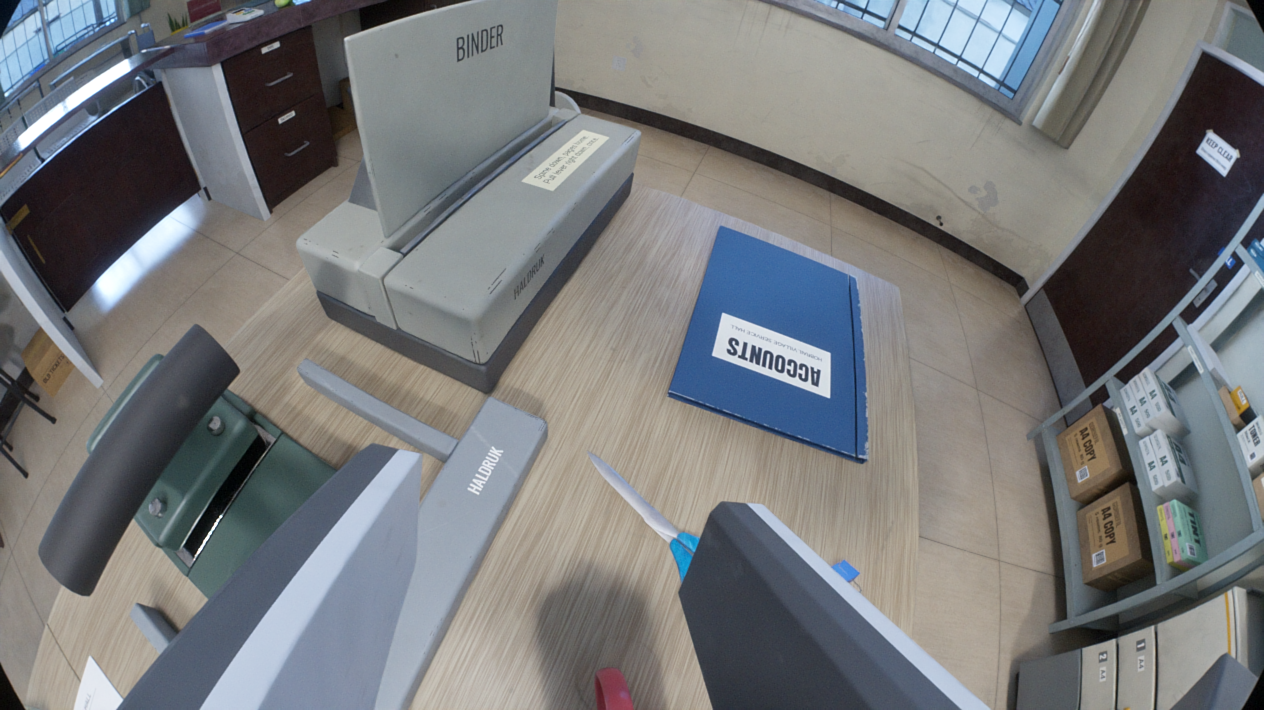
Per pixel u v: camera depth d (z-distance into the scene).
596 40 2.242
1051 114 1.455
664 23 2.059
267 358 0.358
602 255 0.529
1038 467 1.408
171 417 0.118
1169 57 0.876
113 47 1.839
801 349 0.475
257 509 0.249
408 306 0.318
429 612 0.242
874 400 0.460
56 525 0.066
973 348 1.800
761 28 1.918
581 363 0.425
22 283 0.488
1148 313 1.192
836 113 2.110
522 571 0.298
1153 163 1.166
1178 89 0.882
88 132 0.762
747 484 0.374
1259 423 0.392
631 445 0.380
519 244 0.352
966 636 0.954
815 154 2.333
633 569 0.313
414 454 0.053
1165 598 0.692
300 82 1.374
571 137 0.489
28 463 0.592
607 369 0.425
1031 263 2.175
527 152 0.460
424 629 0.234
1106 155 1.487
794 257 0.585
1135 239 1.316
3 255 0.387
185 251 1.338
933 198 2.215
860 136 2.149
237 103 1.133
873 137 2.121
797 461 0.396
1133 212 1.334
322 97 1.529
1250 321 0.586
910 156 2.105
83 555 0.072
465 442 0.322
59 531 0.066
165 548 0.204
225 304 1.229
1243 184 0.577
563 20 2.194
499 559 0.300
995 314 2.049
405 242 0.357
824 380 0.453
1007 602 1.027
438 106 0.318
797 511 0.364
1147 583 0.809
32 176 0.556
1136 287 1.290
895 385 0.481
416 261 0.322
